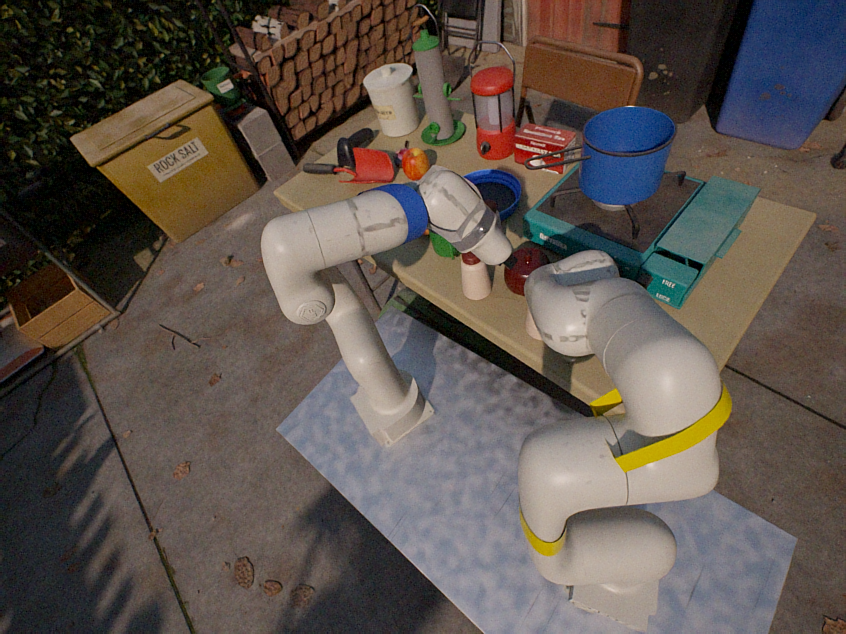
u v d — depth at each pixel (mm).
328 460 900
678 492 347
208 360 1839
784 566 648
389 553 1237
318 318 581
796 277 1515
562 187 867
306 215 504
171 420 1684
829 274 1496
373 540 1267
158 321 2059
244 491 1442
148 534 1418
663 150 673
